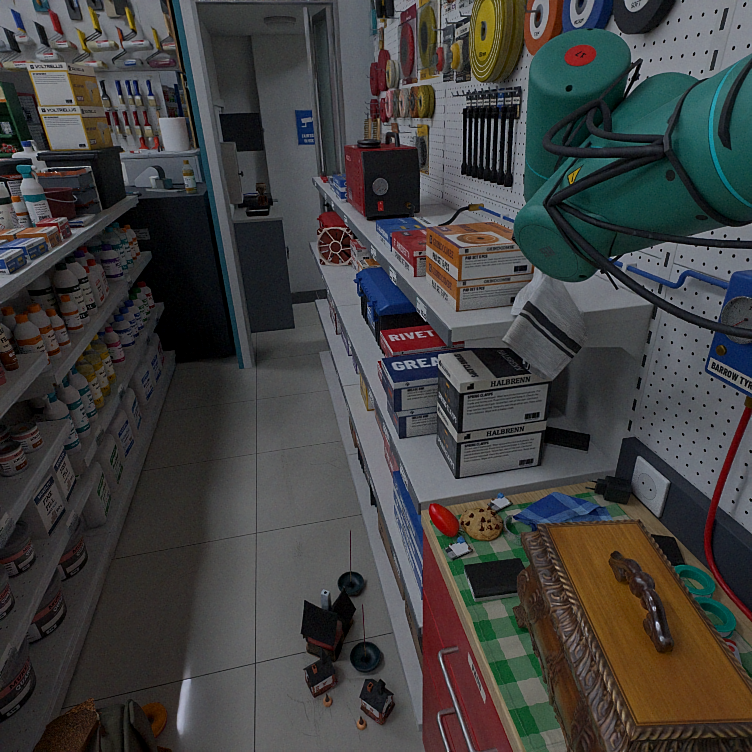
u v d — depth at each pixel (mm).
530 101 563
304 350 3958
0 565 1428
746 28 737
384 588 1793
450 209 1940
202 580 2030
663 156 359
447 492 1084
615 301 984
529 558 717
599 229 453
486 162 1570
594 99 503
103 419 2174
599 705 531
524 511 1011
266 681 1663
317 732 1524
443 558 926
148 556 2152
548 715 687
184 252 3475
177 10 2760
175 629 1843
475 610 824
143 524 2322
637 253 998
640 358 1022
